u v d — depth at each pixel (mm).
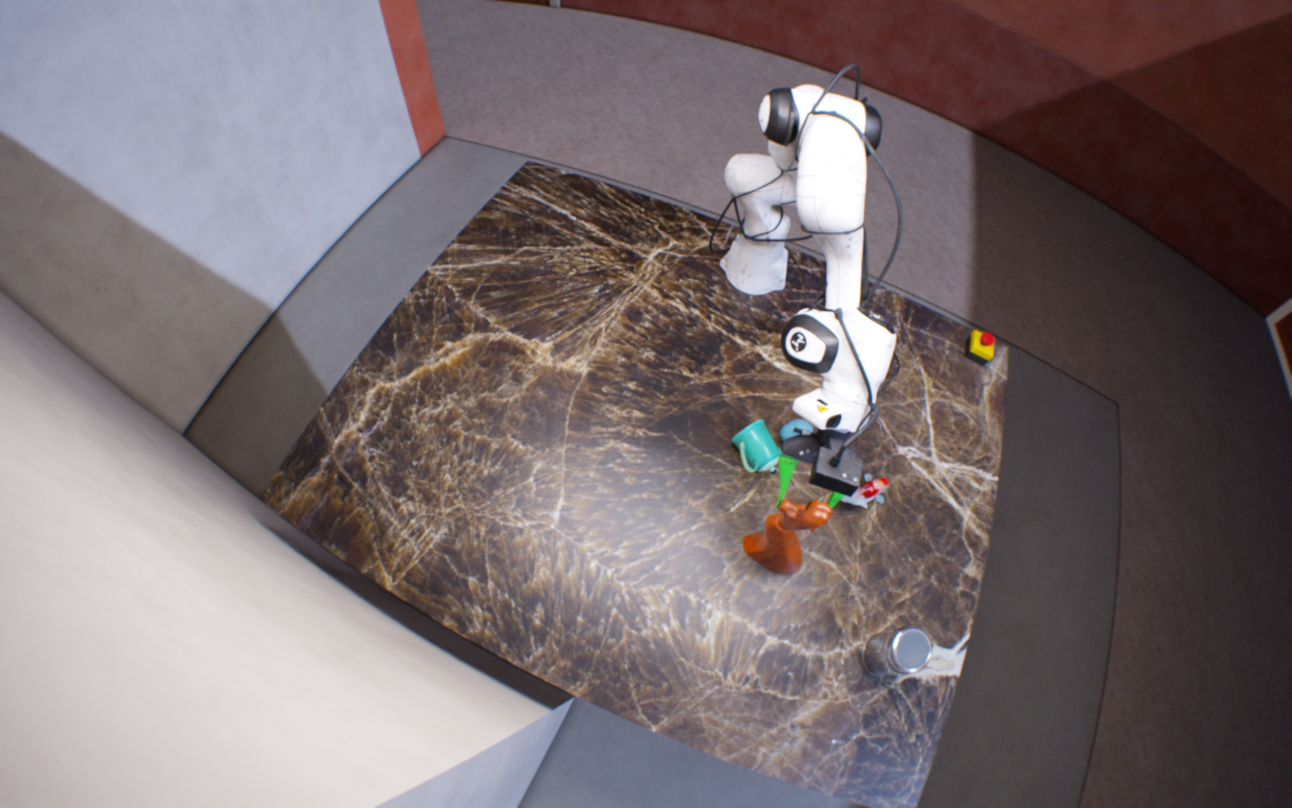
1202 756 1397
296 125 1959
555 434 1211
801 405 792
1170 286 2815
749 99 3289
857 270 845
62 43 873
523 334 1332
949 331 1400
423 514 1111
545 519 1120
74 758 102
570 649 999
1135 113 2508
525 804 1477
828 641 1015
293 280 2384
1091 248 2882
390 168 2692
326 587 933
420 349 1304
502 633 1006
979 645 1741
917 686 965
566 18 3877
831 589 1066
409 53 2355
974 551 1104
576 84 3298
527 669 976
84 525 287
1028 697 1630
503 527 1108
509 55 3522
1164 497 2027
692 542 1109
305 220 2289
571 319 1357
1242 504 2005
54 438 398
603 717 1633
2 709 91
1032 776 1477
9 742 84
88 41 947
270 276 2225
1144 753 1451
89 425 603
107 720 134
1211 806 1274
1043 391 2300
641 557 1091
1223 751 1389
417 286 1398
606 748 1583
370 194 2644
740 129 3097
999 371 1345
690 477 1175
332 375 2194
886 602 1052
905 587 1067
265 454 2005
